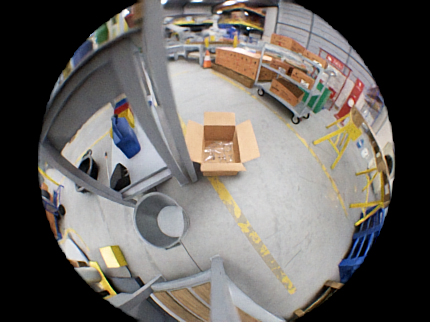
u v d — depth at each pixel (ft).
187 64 7.515
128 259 1.484
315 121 4.241
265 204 2.423
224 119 2.700
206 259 1.802
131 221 2.047
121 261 1.276
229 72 5.424
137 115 0.847
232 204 2.428
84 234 1.309
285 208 2.354
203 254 1.861
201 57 6.272
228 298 0.465
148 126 1.022
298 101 3.529
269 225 2.176
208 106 4.022
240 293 0.906
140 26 0.169
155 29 0.267
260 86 4.156
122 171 1.642
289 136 3.489
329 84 5.487
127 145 1.774
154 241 1.425
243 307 0.671
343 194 2.371
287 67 2.826
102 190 1.184
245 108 4.056
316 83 1.958
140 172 1.921
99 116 4.263
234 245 1.978
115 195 1.520
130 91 0.627
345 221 1.813
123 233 1.840
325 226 1.944
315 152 3.233
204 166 2.038
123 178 1.583
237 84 5.170
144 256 1.650
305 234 1.951
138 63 2.082
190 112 3.834
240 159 2.313
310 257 1.544
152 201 1.844
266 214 2.307
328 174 2.800
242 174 2.778
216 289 0.647
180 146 1.419
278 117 3.952
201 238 2.045
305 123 4.002
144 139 2.305
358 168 2.981
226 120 2.701
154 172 1.947
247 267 1.686
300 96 3.335
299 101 3.738
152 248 1.802
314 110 4.535
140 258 1.595
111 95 0.611
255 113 3.942
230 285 1.021
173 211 2.282
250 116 3.831
